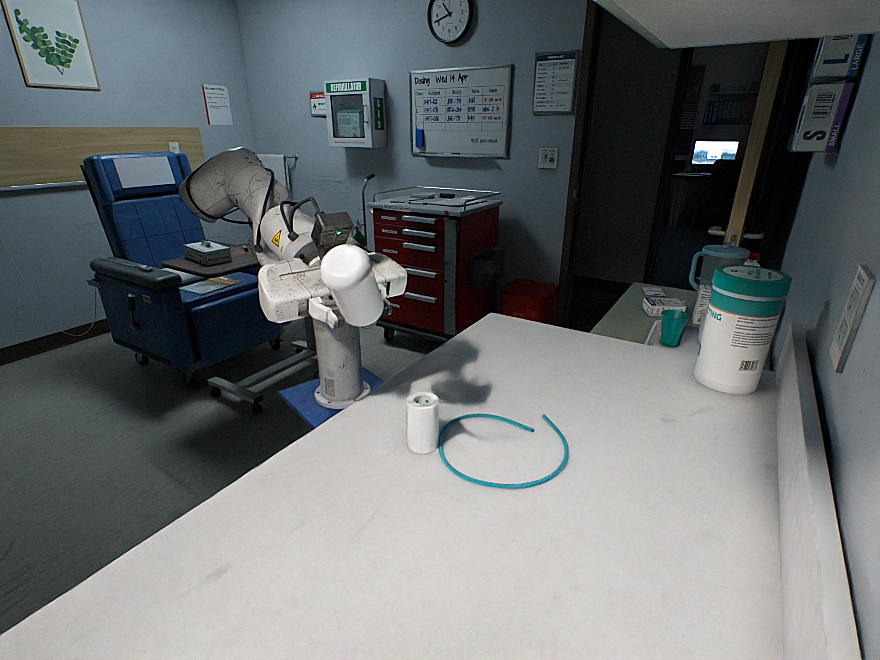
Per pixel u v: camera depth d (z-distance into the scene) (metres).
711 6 0.527
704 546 0.517
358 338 1.037
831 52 0.945
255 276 2.894
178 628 0.432
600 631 0.430
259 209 0.805
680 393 0.817
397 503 0.576
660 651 0.413
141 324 2.531
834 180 0.949
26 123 2.788
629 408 0.773
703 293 1.344
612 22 3.567
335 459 0.653
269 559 0.501
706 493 0.592
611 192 3.964
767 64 1.458
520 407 0.776
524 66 2.703
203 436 2.241
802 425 0.554
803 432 0.541
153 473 2.000
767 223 2.342
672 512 0.563
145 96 3.283
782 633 0.426
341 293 0.517
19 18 2.661
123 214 2.666
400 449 0.674
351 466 0.640
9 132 2.720
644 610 0.448
